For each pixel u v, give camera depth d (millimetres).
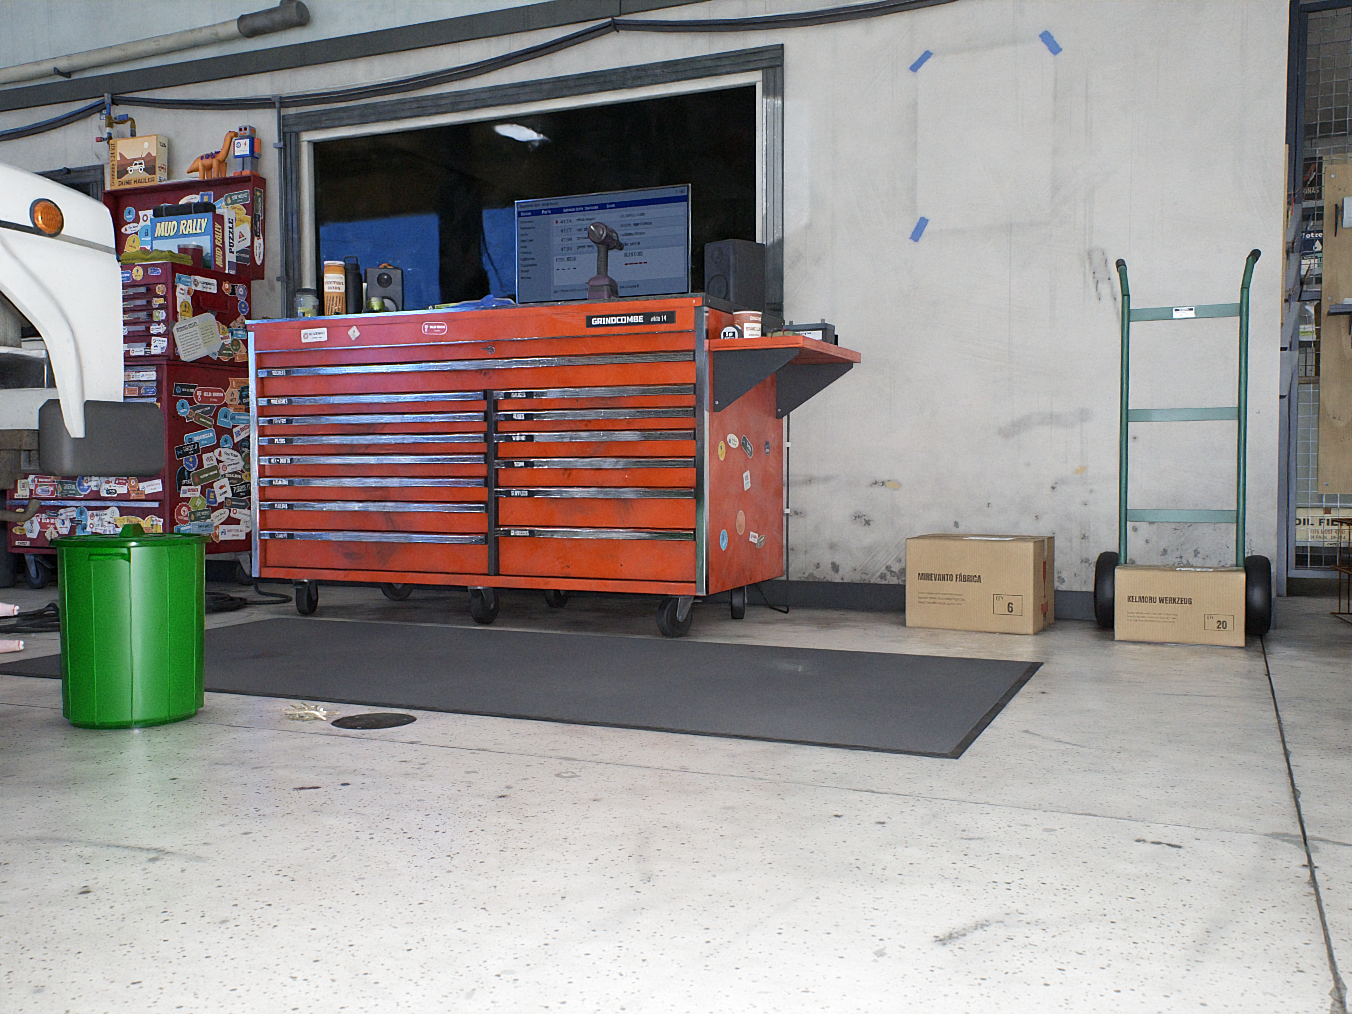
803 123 4704
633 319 3848
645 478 3897
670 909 1531
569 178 8030
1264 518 4120
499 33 5190
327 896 1586
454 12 5297
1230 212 4132
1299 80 5034
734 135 6999
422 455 4196
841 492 4692
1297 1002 1279
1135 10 4229
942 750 2352
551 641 3812
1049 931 1462
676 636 3914
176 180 5854
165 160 5923
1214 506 4179
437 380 4196
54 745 2461
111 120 6015
